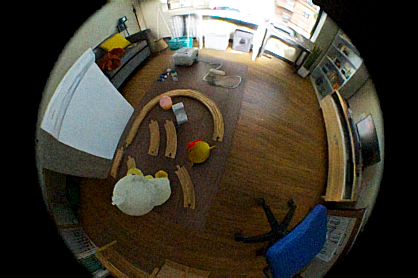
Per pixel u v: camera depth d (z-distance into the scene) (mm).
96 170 494
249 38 1053
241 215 714
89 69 238
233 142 881
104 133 444
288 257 202
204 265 556
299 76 1259
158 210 357
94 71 293
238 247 622
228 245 632
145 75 1153
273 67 1246
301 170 807
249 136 897
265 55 1313
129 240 584
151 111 482
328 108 788
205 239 652
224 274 508
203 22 1105
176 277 370
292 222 660
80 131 247
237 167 824
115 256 358
